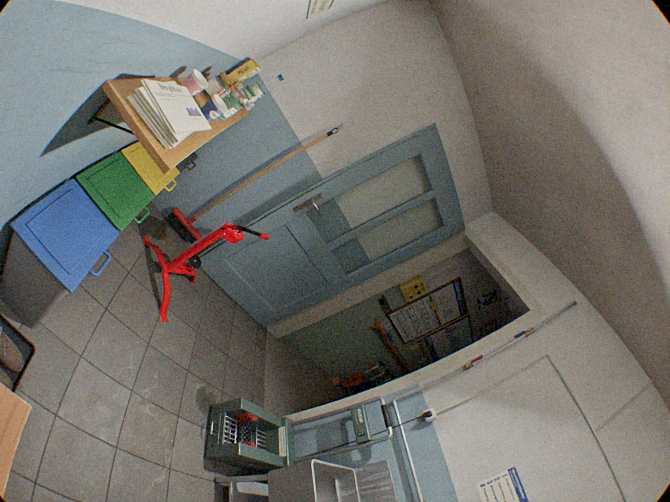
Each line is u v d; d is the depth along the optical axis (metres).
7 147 0.206
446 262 2.405
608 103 0.546
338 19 1.187
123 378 0.956
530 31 0.692
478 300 2.812
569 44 0.555
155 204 1.734
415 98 1.554
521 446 0.896
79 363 0.774
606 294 0.973
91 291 0.994
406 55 1.382
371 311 2.645
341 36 1.288
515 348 1.281
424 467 1.073
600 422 0.714
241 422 1.318
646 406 0.576
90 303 0.962
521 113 1.118
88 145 0.563
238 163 1.676
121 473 0.660
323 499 1.101
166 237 1.733
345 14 1.119
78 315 0.871
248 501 1.015
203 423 1.252
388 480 1.076
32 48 0.118
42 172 0.405
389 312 2.662
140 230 1.502
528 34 0.715
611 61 0.425
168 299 1.415
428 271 2.438
